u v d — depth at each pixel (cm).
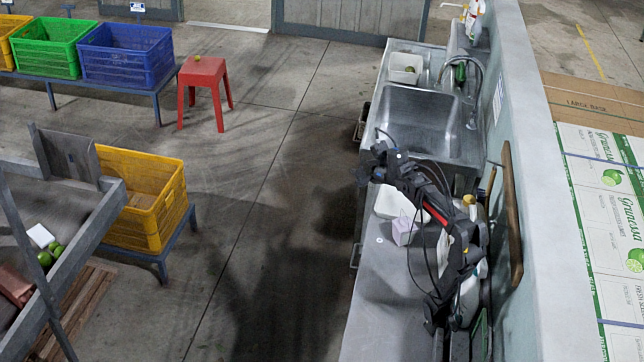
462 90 278.5
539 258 124.6
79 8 561.4
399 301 170.3
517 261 137.4
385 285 175.3
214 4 575.7
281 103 419.4
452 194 325.0
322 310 268.1
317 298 273.9
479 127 247.2
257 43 502.1
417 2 474.6
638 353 120.4
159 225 256.9
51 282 174.8
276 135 385.0
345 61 482.1
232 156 362.9
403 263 183.3
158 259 261.1
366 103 397.1
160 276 269.6
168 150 364.2
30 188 220.0
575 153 187.3
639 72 519.9
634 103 296.1
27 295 169.1
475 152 233.9
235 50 488.3
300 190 339.5
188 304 265.2
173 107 407.2
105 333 246.9
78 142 211.6
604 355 120.1
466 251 133.3
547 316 111.0
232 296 271.3
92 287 264.1
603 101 294.1
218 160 358.6
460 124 253.3
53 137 213.0
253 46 496.6
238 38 509.0
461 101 268.1
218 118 377.0
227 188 336.9
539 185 146.8
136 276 276.6
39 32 398.0
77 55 369.1
